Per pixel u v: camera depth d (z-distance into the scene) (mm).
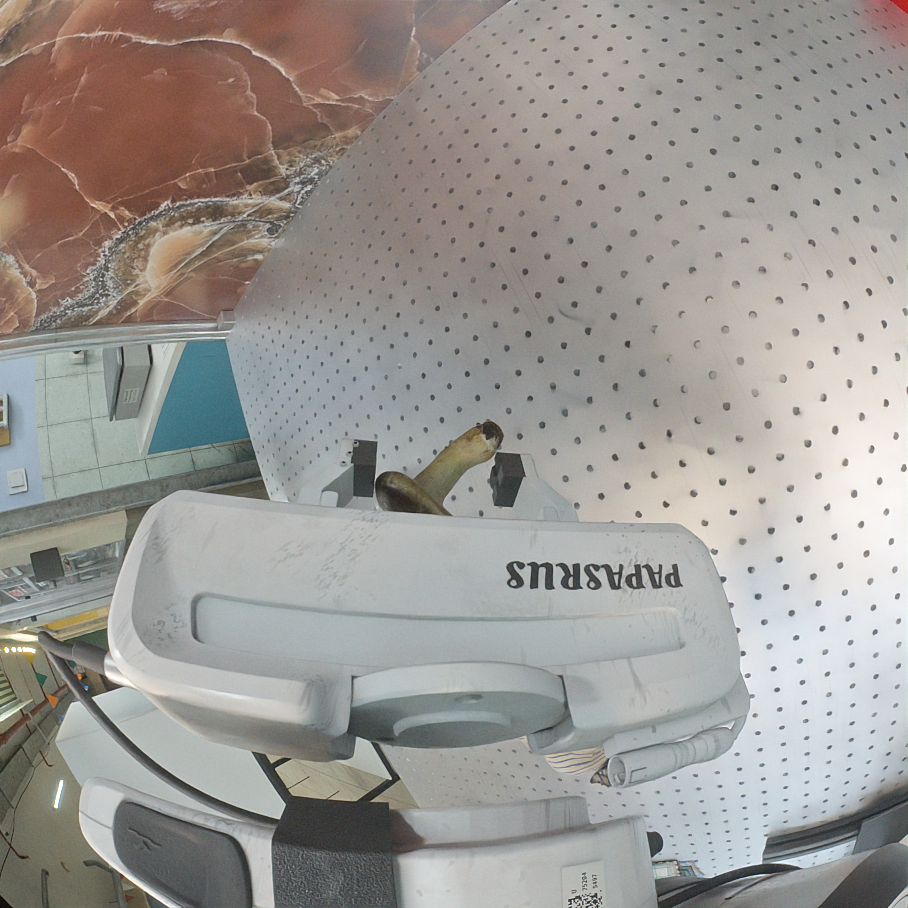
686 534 151
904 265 169
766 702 273
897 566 199
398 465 498
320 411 577
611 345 334
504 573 126
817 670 244
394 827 61
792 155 206
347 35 302
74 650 83
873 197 171
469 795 530
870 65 108
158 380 911
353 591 113
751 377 269
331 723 82
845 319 214
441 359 439
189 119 314
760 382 266
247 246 579
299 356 593
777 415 261
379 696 86
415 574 121
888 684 192
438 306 436
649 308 309
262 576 110
